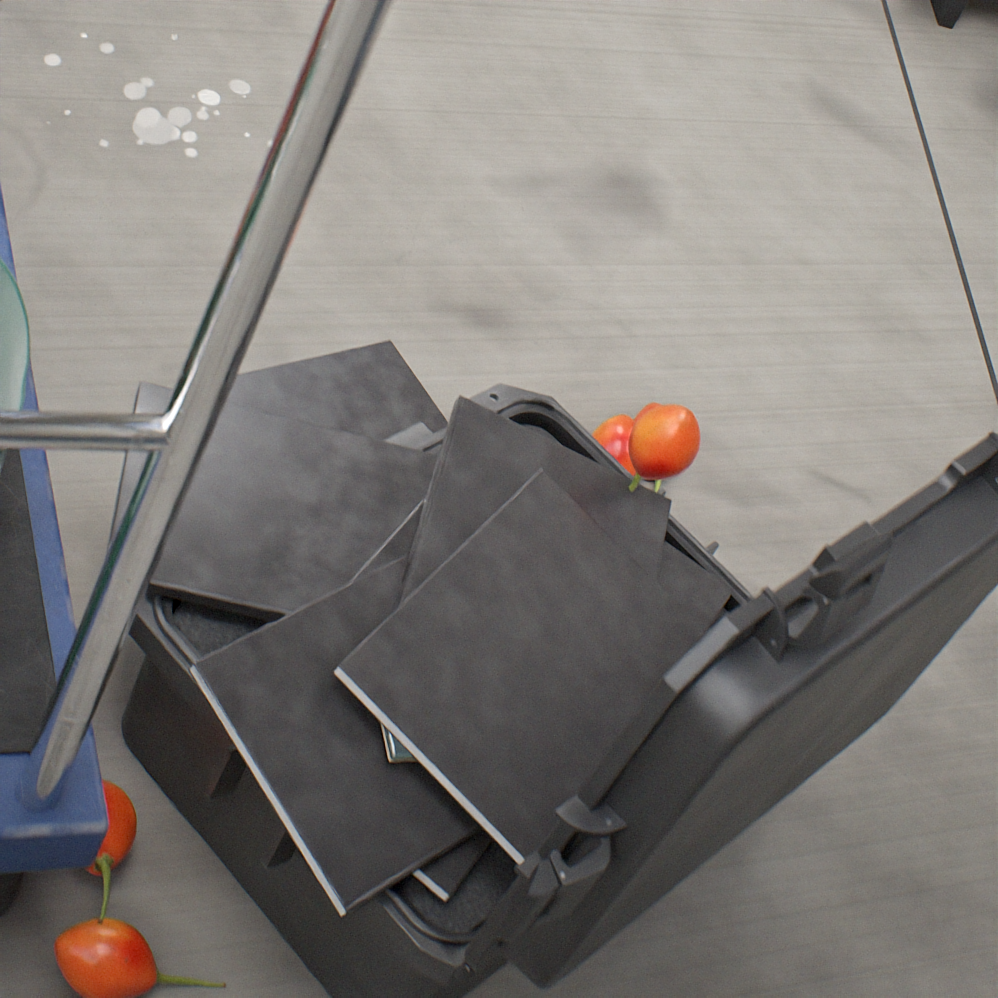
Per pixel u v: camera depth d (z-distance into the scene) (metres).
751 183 2.215
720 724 1.088
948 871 1.628
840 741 1.413
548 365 1.900
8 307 1.198
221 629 1.412
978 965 1.572
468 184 2.053
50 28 2.014
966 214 2.308
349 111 2.075
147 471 1.046
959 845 1.650
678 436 1.471
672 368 1.954
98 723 1.471
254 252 0.947
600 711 1.379
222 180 1.936
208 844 1.426
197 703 1.365
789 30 2.468
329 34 0.875
